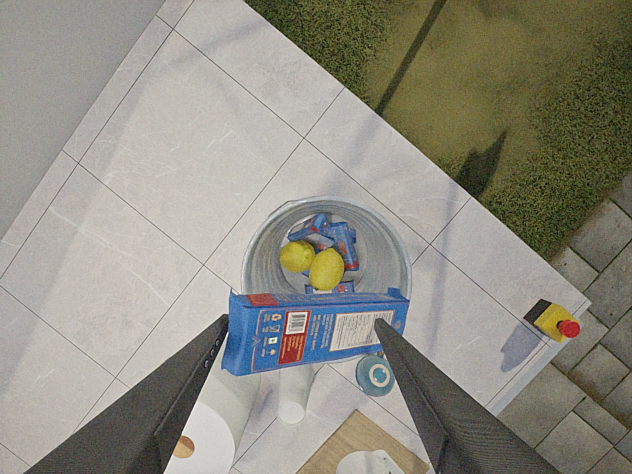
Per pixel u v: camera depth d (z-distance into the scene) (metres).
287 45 0.566
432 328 0.618
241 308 0.105
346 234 0.518
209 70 0.575
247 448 0.658
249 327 0.105
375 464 0.608
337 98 0.575
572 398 1.468
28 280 0.629
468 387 0.630
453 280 0.607
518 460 0.062
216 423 0.433
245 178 0.595
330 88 0.573
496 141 1.345
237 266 0.615
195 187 0.599
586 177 1.352
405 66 1.321
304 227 0.511
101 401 0.655
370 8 1.299
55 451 0.058
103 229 0.613
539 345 0.617
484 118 1.336
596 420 1.477
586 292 1.409
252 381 0.574
